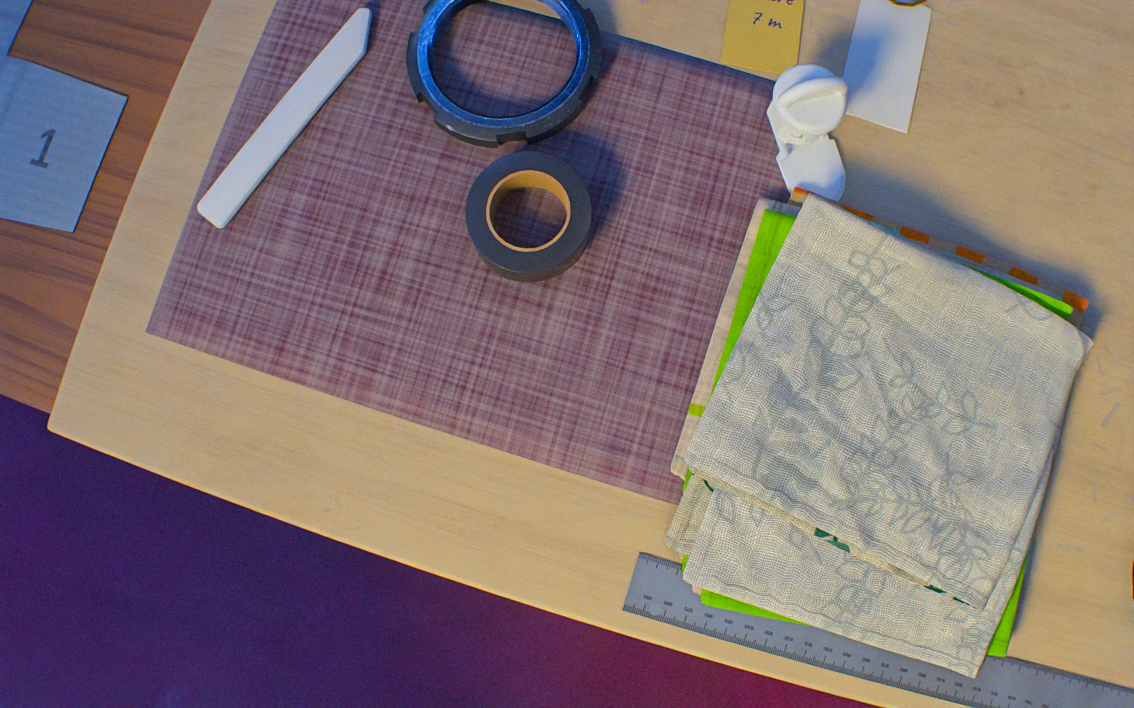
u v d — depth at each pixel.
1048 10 0.482
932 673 0.427
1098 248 0.460
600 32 0.480
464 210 0.465
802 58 0.477
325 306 0.458
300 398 0.452
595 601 0.436
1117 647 0.428
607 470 0.445
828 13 0.481
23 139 0.569
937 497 0.424
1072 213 0.463
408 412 0.450
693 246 0.461
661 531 0.441
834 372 0.434
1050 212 0.464
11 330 0.551
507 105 0.474
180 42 0.580
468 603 1.264
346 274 0.461
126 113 0.573
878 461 0.427
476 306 0.457
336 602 1.265
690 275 0.459
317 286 0.460
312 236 0.464
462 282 0.459
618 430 0.448
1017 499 0.419
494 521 0.442
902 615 0.425
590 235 0.461
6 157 0.567
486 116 0.459
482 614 1.261
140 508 1.286
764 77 0.476
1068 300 0.447
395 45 0.480
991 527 0.420
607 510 0.442
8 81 0.576
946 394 0.432
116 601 1.265
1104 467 0.443
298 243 0.464
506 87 0.475
